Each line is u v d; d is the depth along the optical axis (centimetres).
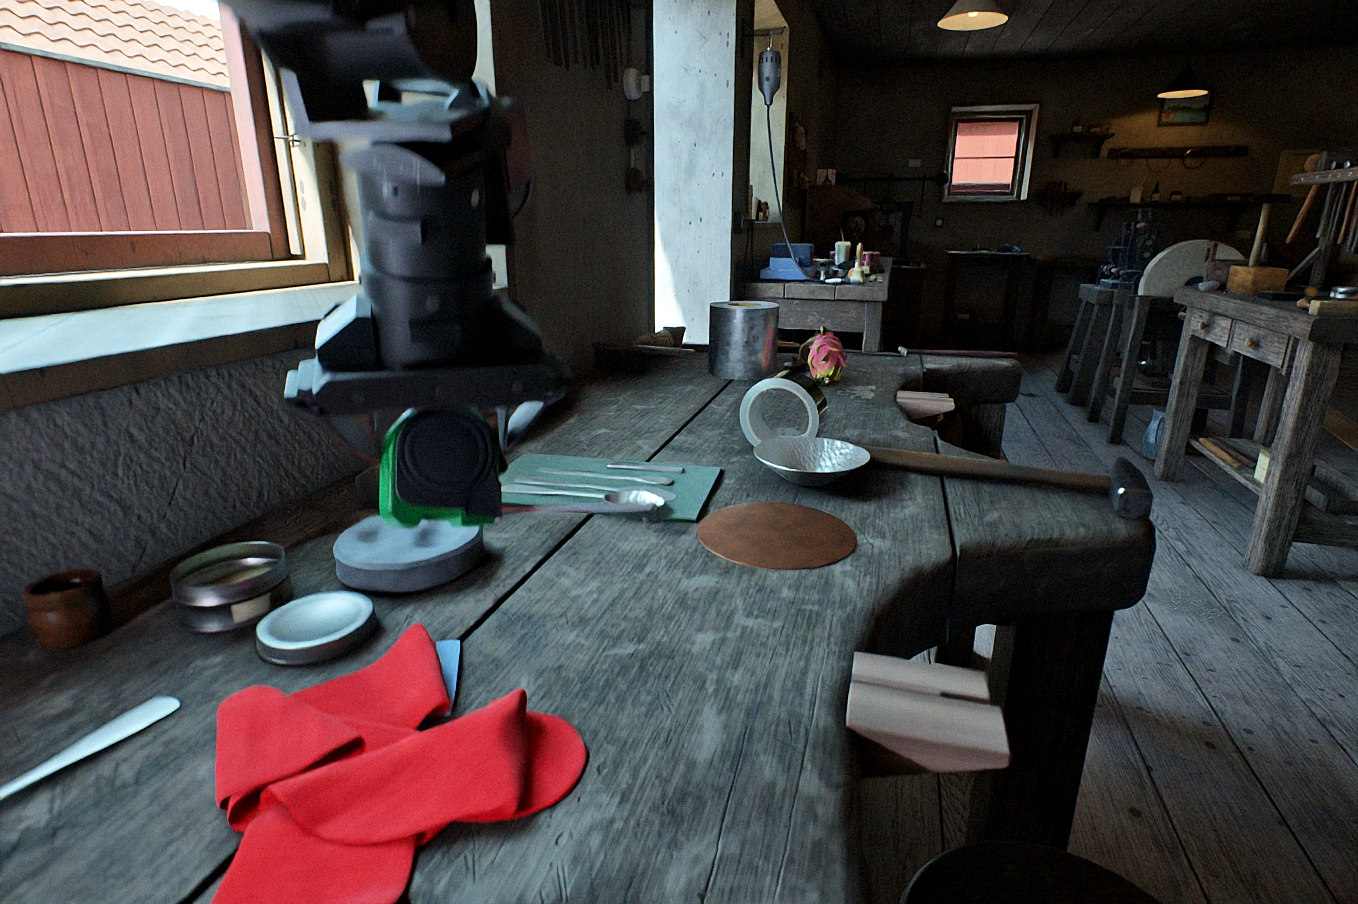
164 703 47.1
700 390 135.2
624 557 68.3
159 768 41.8
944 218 654.3
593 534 73.2
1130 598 76.6
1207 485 313.3
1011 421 411.3
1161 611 211.5
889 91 638.3
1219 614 209.9
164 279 96.8
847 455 90.5
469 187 33.0
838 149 662.7
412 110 33.8
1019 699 86.1
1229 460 277.1
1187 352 301.4
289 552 68.8
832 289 289.1
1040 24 498.7
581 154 147.7
